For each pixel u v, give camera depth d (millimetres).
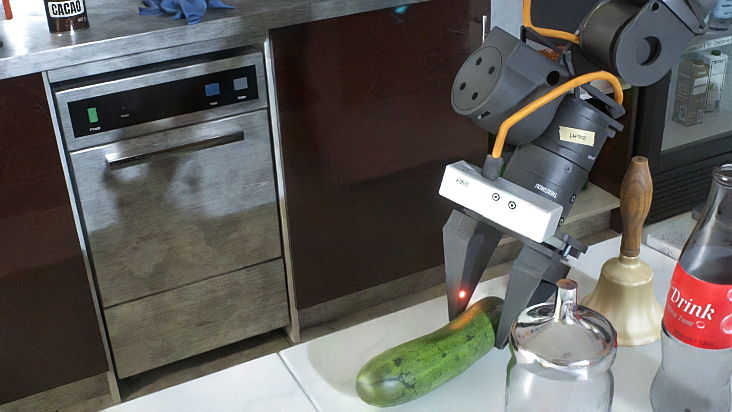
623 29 658
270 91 1945
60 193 1793
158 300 2029
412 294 2457
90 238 1885
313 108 1991
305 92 1965
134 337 2039
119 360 2046
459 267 706
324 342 759
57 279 1868
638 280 727
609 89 2453
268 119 1996
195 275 2048
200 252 2029
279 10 1827
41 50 1640
